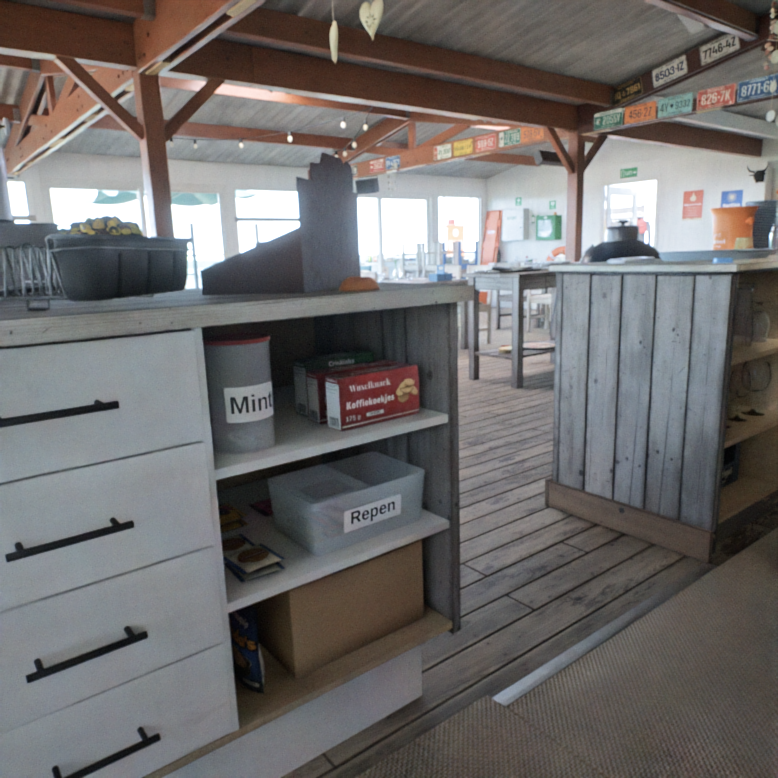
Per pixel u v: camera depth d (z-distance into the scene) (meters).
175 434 1.021
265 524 1.465
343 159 9.150
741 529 2.403
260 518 1.499
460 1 3.969
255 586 1.190
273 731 1.297
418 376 1.400
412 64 4.357
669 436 2.212
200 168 8.921
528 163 11.084
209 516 1.078
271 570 1.227
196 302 1.067
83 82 3.517
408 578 1.468
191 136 7.513
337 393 1.275
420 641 1.444
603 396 2.396
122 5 3.218
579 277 2.398
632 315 2.252
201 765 1.205
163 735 1.085
